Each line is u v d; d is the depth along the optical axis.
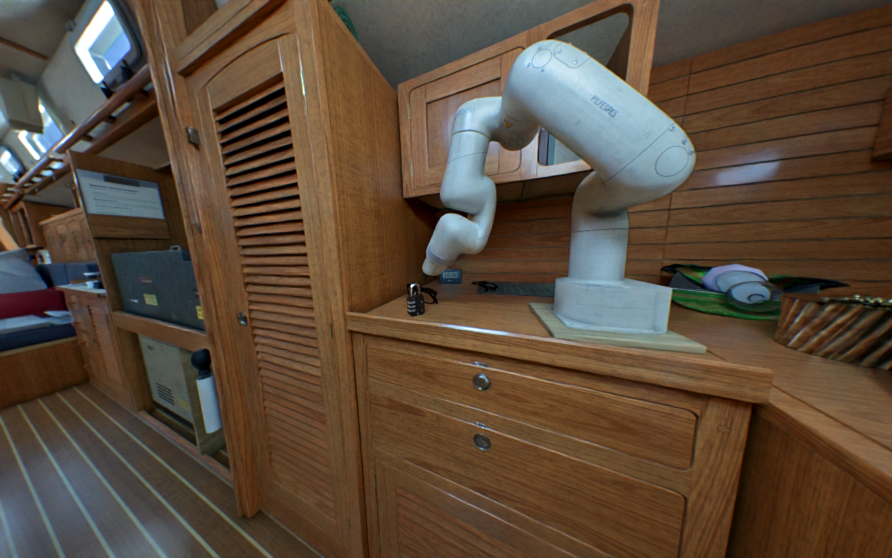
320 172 0.405
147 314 0.982
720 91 0.588
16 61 0.991
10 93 1.050
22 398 1.319
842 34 0.505
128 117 0.925
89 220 1.002
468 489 0.395
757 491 0.234
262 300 0.554
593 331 0.331
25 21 0.826
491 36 0.560
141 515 0.723
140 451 0.955
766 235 0.594
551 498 0.334
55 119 1.203
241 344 0.623
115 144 1.124
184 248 1.288
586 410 0.295
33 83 1.115
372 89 0.517
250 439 0.684
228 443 0.663
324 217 0.418
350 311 0.458
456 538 0.434
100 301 1.123
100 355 1.287
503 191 0.676
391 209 0.607
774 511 0.220
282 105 0.634
